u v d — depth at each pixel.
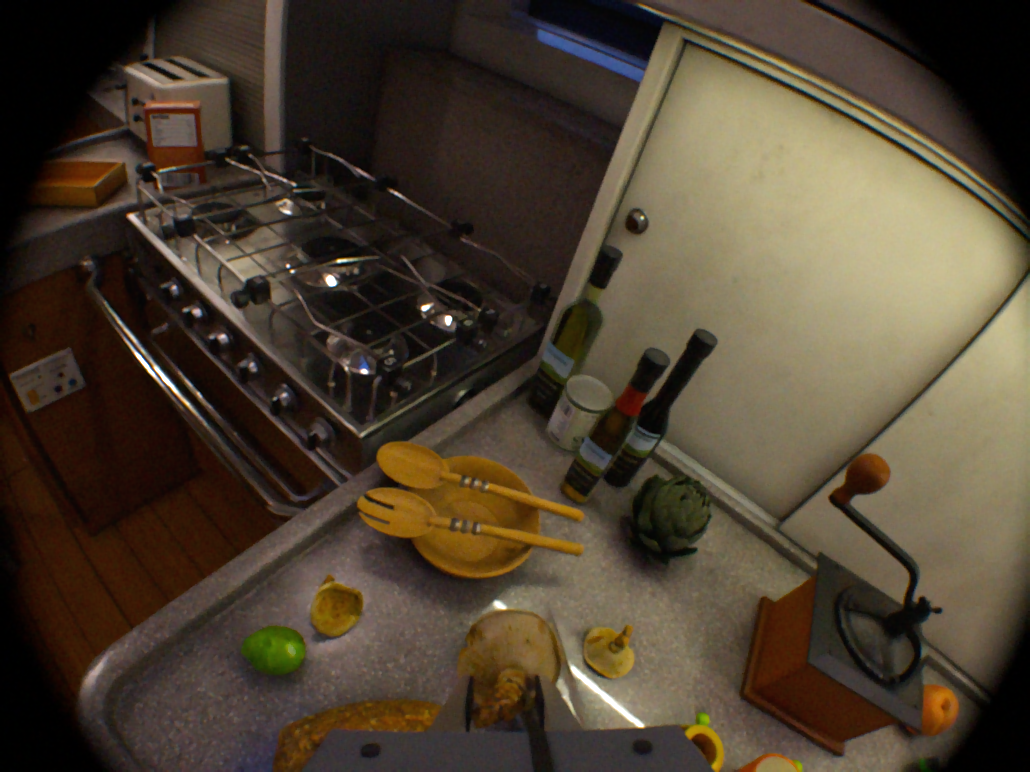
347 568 0.553
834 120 0.488
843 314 0.581
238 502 1.360
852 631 0.496
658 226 0.672
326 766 0.126
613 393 0.856
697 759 0.131
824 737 0.541
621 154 0.630
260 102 1.061
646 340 0.768
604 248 0.638
